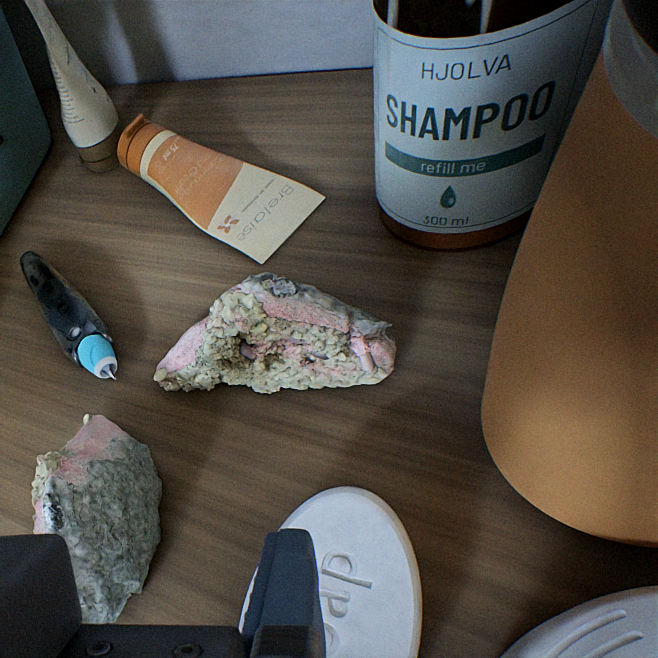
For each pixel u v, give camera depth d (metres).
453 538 0.203
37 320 0.340
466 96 0.183
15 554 0.089
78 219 0.362
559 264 0.115
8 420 0.317
